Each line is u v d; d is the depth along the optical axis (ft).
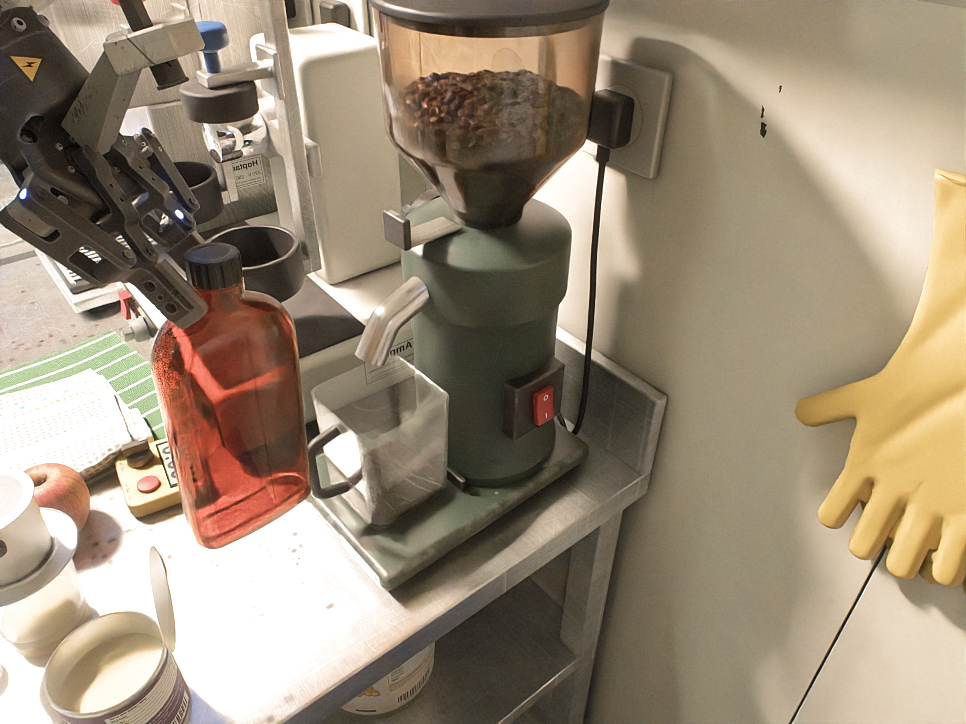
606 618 3.068
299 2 3.065
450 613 2.031
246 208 3.350
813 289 1.732
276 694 1.812
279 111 2.156
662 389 2.271
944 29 1.327
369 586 2.068
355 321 2.569
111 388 2.734
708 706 2.725
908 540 1.673
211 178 2.720
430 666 2.830
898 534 1.700
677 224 1.979
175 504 2.287
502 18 1.416
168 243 1.468
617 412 2.395
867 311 1.647
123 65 1.175
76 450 2.396
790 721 2.399
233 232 2.392
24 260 3.538
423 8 1.453
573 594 2.822
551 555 2.266
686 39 1.746
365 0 2.712
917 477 1.596
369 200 2.671
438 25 1.466
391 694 2.675
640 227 2.089
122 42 1.158
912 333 1.492
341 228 2.655
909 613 1.866
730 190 1.809
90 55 2.668
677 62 1.789
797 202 1.681
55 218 1.157
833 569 2.007
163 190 1.407
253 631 1.950
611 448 2.495
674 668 2.808
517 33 1.459
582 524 2.301
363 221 2.700
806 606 2.139
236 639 1.931
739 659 2.476
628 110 1.873
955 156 1.391
